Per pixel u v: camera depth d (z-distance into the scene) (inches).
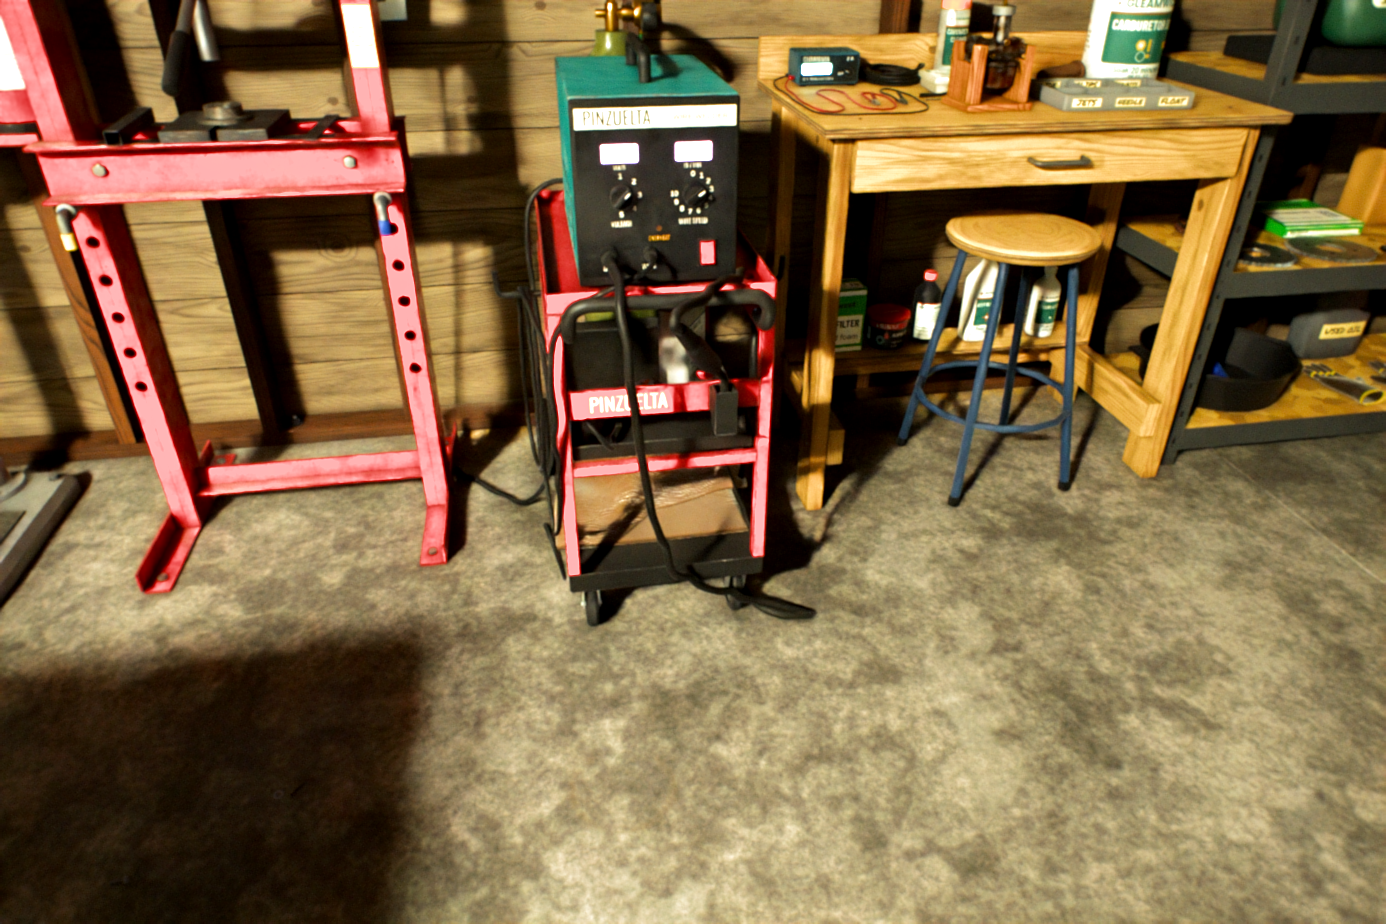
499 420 97.71
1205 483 89.76
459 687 65.96
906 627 71.70
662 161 54.64
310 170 68.61
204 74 80.02
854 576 77.07
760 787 58.70
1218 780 59.40
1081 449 95.17
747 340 101.95
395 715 63.66
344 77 82.02
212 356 92.49
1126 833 55.97
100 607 73.11
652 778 59.25
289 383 95.29
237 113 67.31
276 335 92.55
